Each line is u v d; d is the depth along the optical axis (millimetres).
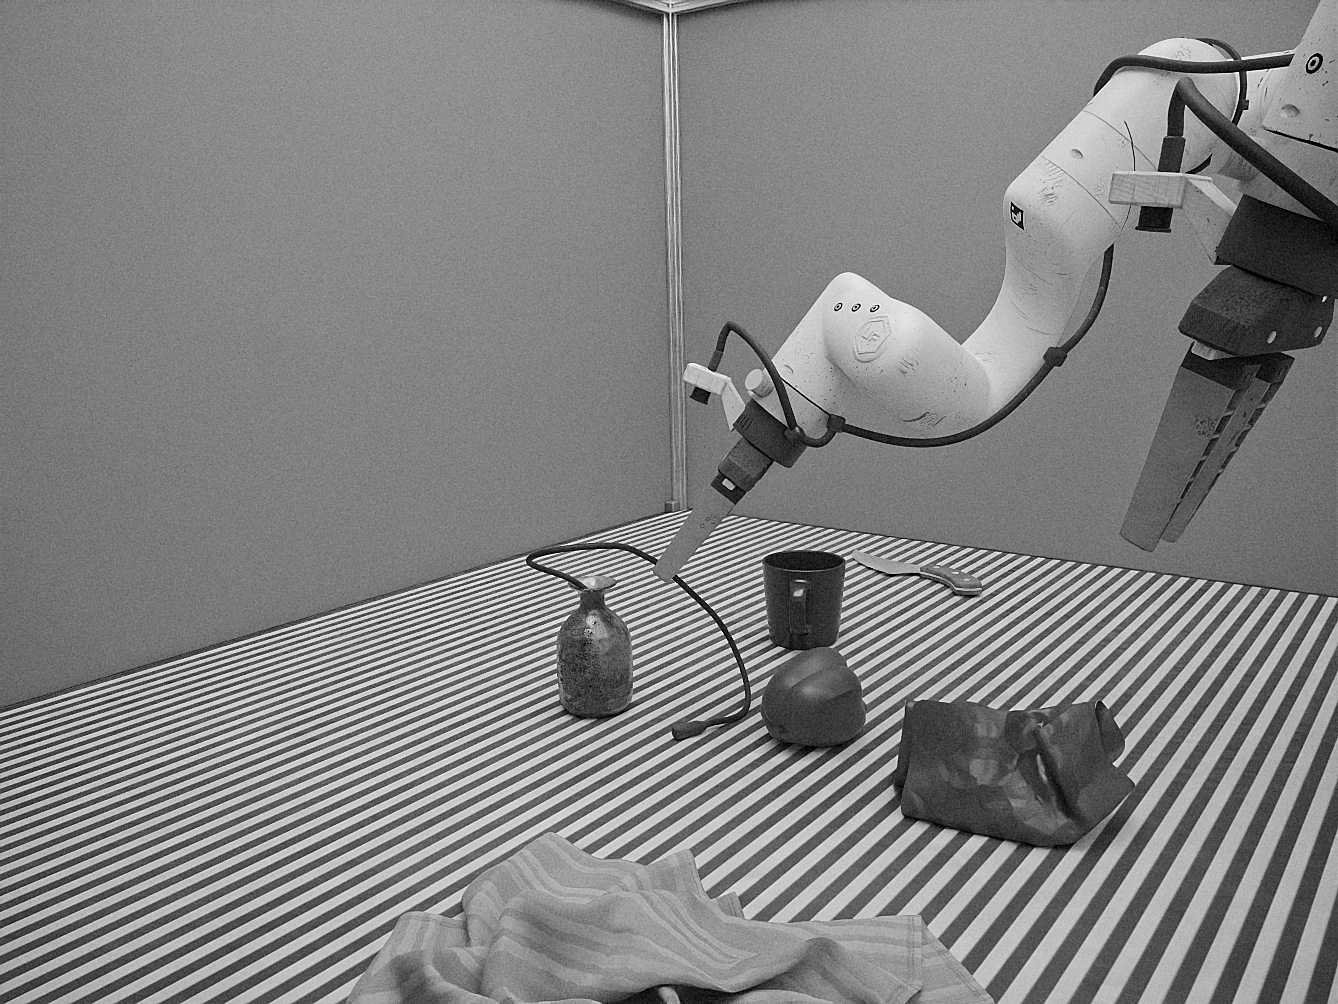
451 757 912
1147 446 1390
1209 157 783
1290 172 457
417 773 884
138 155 1091
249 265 1198
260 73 1186
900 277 1555
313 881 727
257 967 637
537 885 699
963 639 1173
